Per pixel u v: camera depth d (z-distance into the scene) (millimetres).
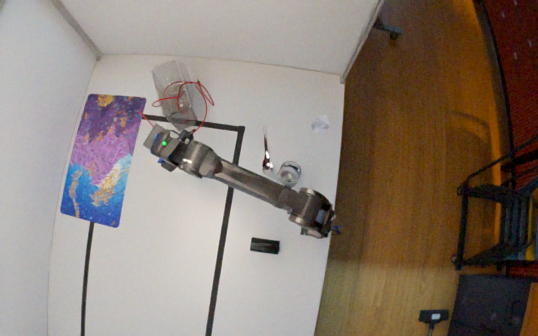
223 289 1057
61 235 1093
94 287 1051
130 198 1125
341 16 858
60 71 1005
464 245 1768
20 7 677
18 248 862
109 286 1053
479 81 2193
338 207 1988
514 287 1190
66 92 1079
